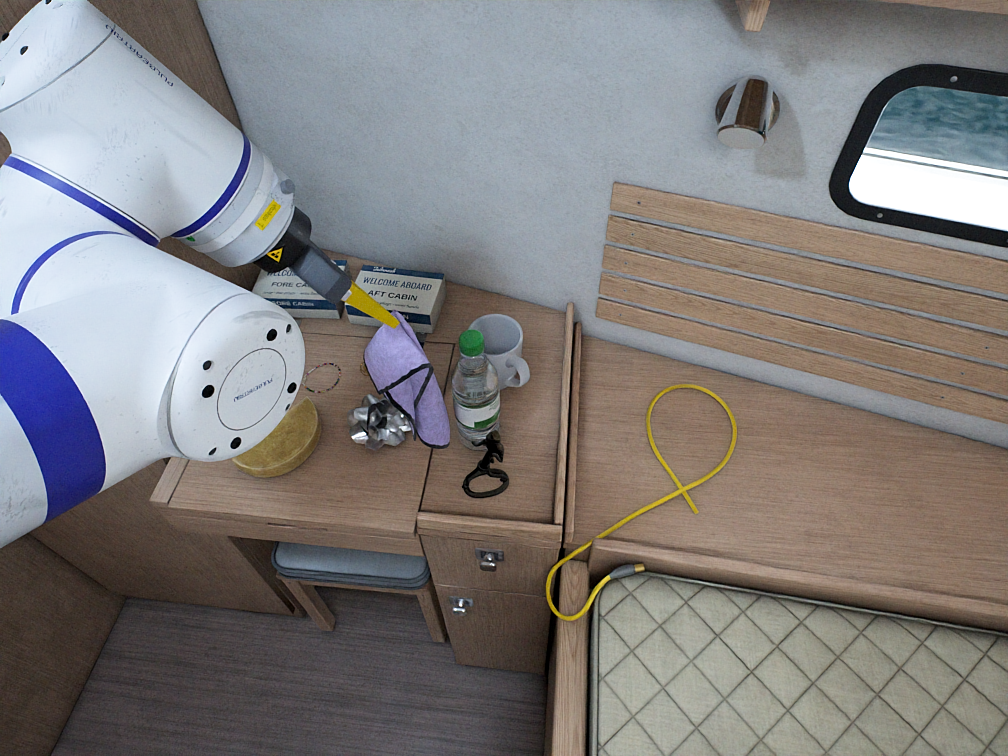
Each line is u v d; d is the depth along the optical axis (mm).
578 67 766
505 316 941
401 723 1350
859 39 636
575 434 934
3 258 369
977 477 910
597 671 759
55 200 389
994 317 792
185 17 880
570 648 821
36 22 382
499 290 1113
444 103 874
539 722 1345
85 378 288
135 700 1392
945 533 857
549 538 809
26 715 1258
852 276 824
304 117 989
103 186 401
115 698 1396
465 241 1056
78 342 293
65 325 297
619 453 951
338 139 996
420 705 1372
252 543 1197
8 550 1188
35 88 366
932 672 736
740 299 920
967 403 903
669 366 1057
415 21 802
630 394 1022
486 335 971
